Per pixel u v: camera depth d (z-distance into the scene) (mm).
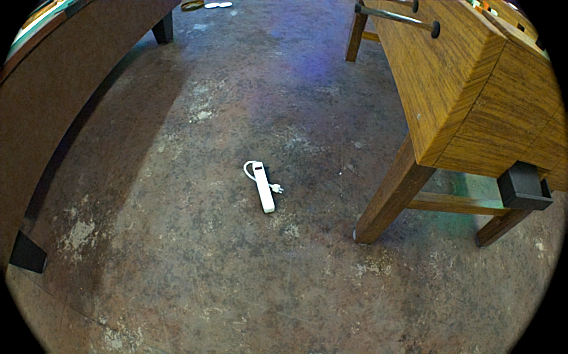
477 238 974
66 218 991
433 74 443
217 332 790
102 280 851
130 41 1266
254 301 863
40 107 717
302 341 781
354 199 1104
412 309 827
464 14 297
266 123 1339
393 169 701
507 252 920
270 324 816
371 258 956
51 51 692
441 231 1012
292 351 759
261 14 2162
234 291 882
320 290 890
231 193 1110
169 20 1747
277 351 759
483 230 936
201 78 1561
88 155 1212
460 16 311
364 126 1349
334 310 845
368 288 889
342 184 1145
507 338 661
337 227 1032
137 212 1040
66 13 679
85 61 939
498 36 238
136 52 1822
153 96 1472
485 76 302
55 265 847
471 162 474
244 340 779
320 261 953
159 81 1559
